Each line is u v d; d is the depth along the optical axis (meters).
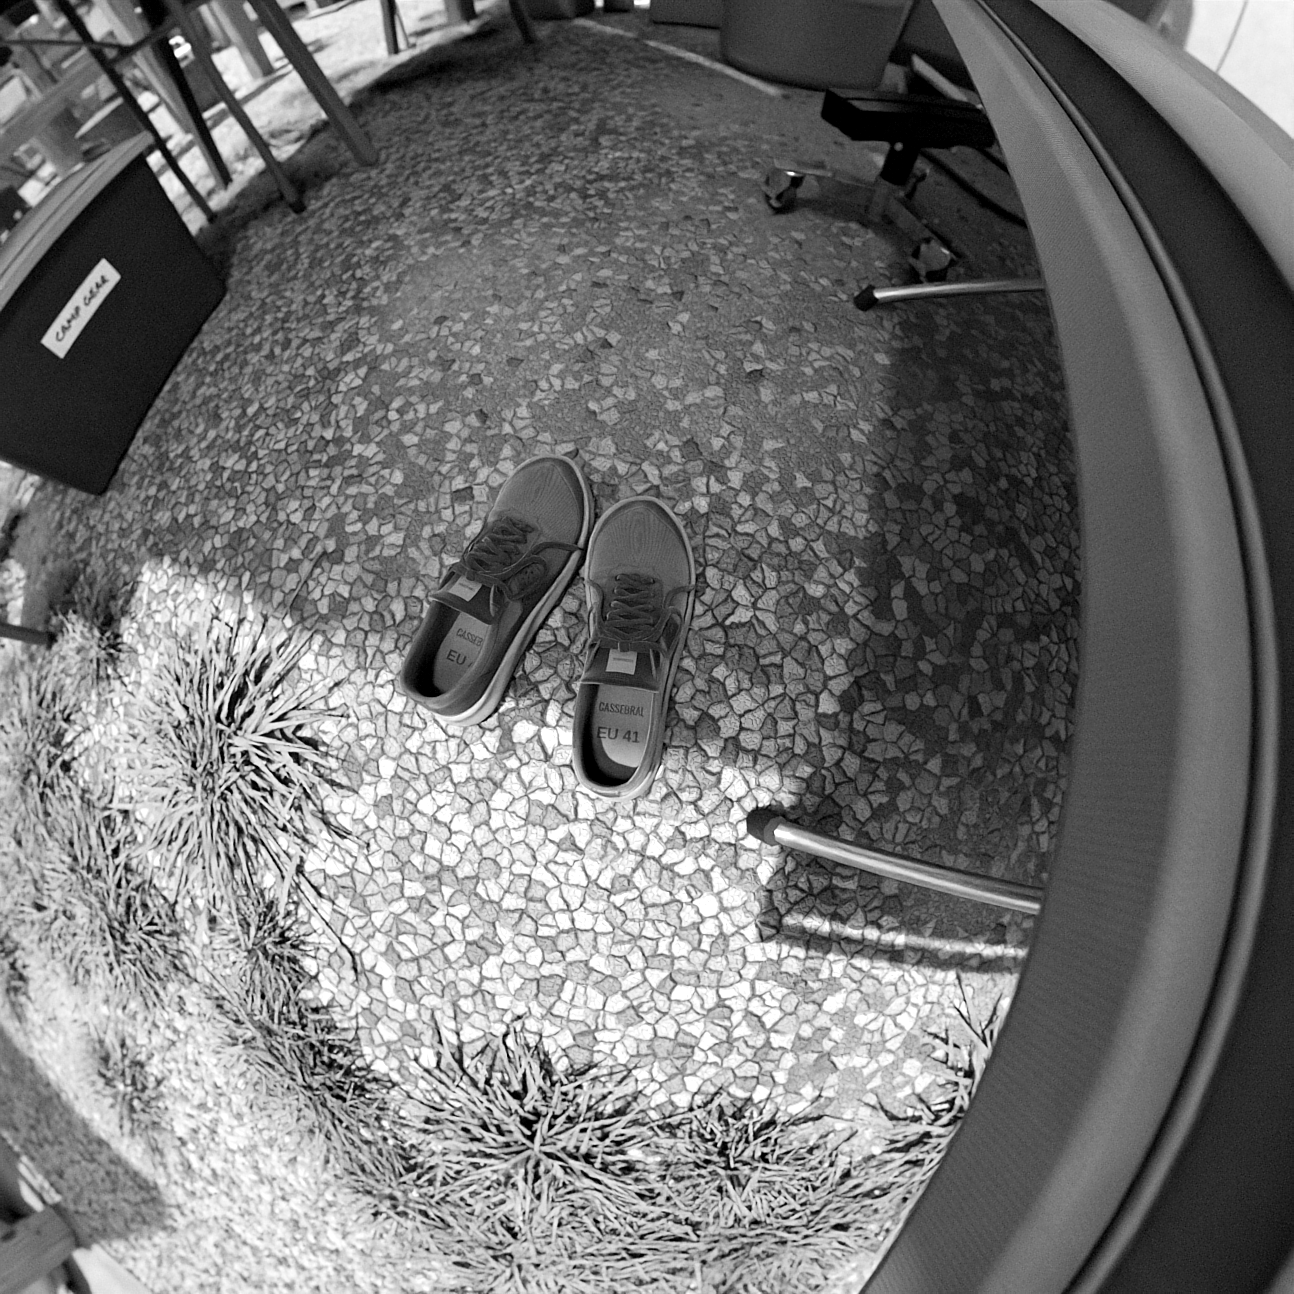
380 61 0.968
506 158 0.730
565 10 0.998
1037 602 0.500
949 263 0.561
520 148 0.740
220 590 0.507
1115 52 0.072
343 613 0.499
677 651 0.455
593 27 1.001
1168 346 0.073
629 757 0.428
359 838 0.440
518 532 0.433
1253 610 0.055
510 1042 0.389
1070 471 0.548
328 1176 0.321
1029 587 0.505
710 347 0.579
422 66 0.915
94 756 0.448
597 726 0.433
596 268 0.621
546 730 0.470
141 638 0.491
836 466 0.538
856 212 0.671
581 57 0.901
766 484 0.532
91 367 0.448
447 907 0.425
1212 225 0.061
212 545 0.524
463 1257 0.284
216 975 0.382
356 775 0.456
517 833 0.445
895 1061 0.375
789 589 0.504
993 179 0.745
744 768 0.461
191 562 0.519
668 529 0.460
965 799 0.445
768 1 0.628
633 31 0.978
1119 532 0.081
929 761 0.457
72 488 0.545
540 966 0.412
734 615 0.498
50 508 0.550
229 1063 0.341
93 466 0.511
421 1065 0.377
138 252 0.440
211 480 0.550
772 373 0.569
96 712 0.464
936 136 0.441
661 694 0.411
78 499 0.556
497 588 0.400
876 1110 0.358
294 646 0.490
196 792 0.431
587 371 0.571
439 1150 0.333
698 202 0.668
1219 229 0.059
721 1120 0.346
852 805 0.450
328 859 0.433
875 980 0.402
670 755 0.464
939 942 0.407
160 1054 0.344
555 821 0.449
